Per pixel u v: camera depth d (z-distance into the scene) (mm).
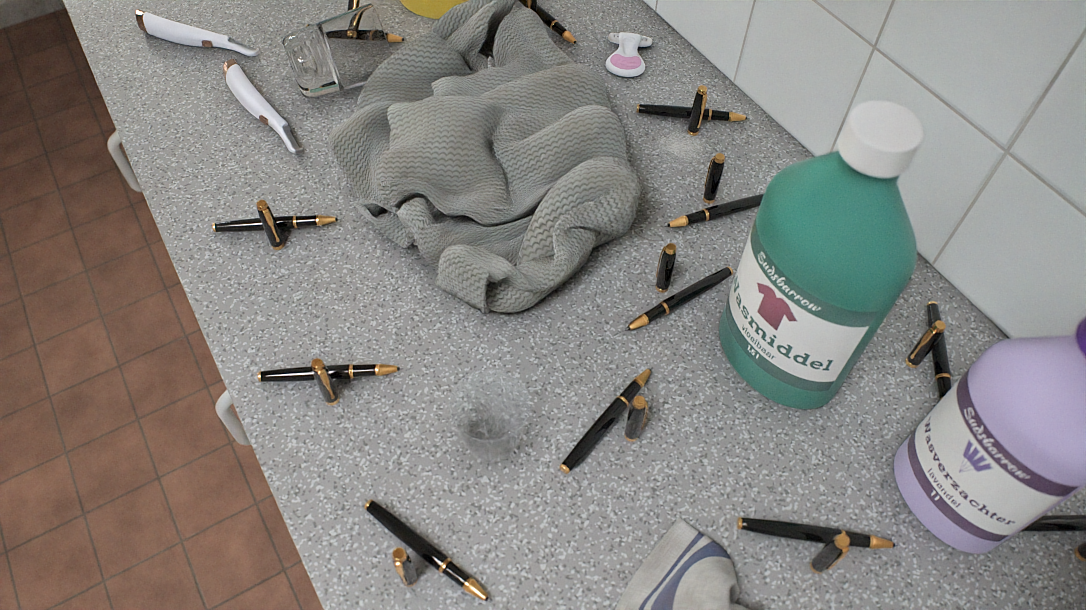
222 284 744
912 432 624
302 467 643
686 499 632
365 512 623
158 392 1703
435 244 703
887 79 713
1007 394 494
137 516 1549
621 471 645
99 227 1957
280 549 1518
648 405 678
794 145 854
